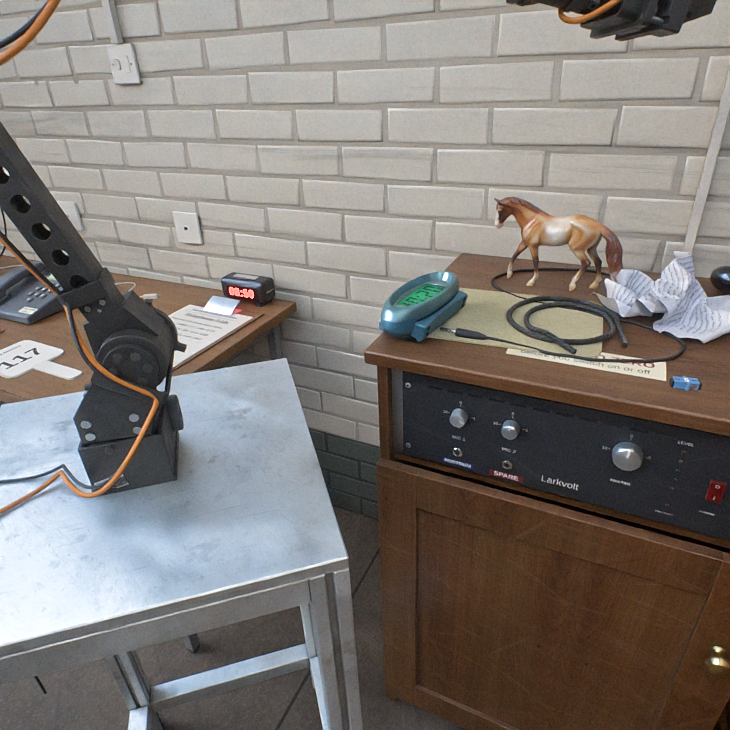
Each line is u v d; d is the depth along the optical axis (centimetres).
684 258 81.6
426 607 99.5
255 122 125.2
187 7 119.4
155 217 152.8
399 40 103.7
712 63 85.3
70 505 58.9
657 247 100.8
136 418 56.6
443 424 80.7
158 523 56.0
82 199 162.9
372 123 113.3
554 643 89.1
